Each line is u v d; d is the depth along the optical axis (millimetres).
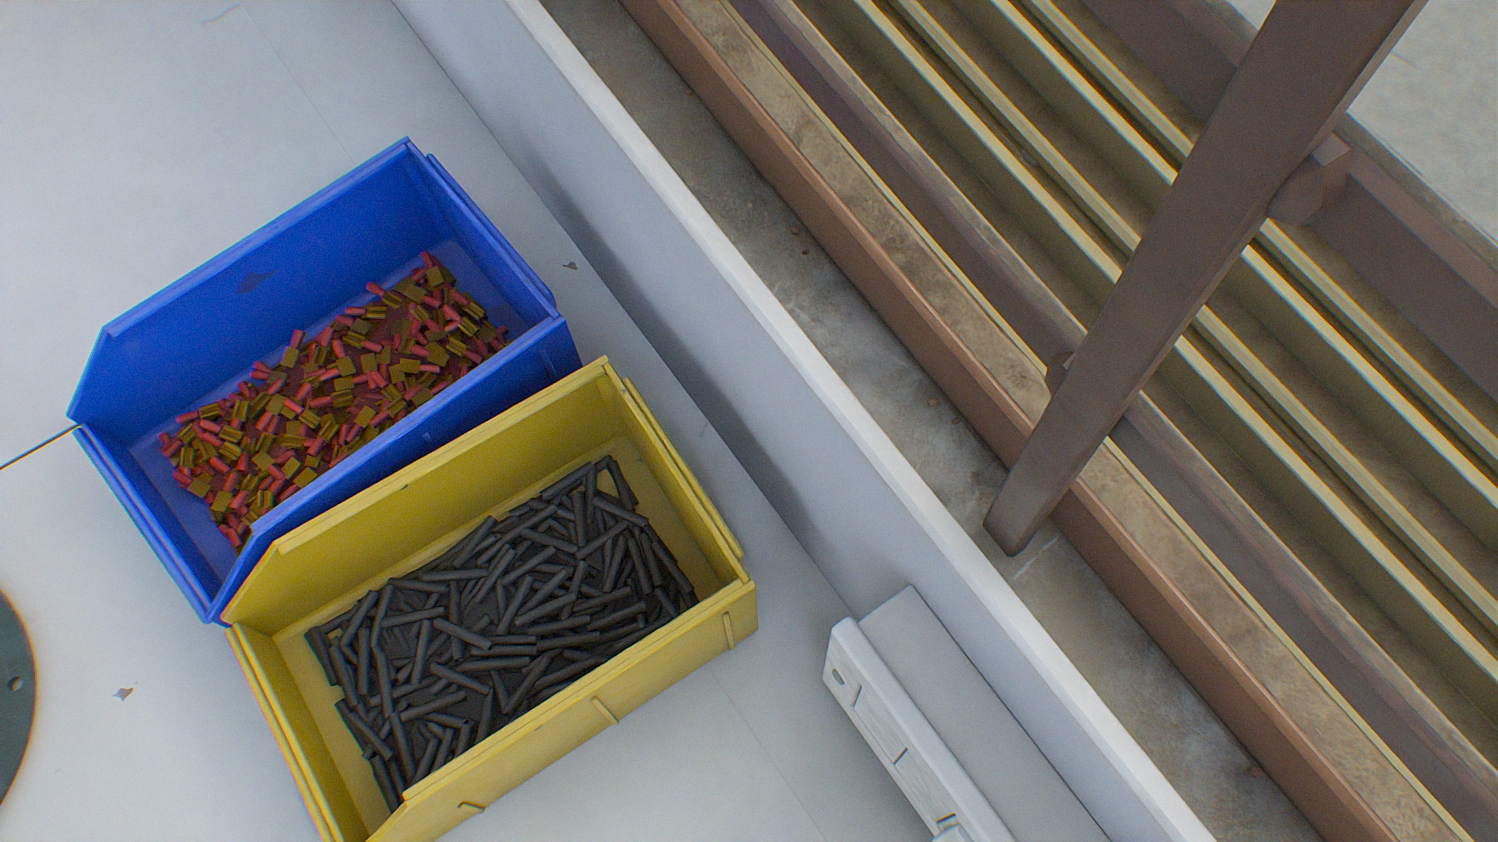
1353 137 139
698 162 342
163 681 468
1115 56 344
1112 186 329
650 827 447
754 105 321
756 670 467
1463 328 138
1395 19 116
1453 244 134
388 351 503
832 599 477
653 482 490
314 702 460
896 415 314
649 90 351
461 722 445
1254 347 311
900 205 311
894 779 422
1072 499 285
